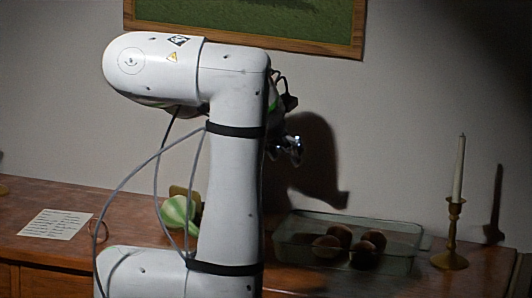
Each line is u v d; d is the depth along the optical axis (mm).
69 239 2816
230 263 2163
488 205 3030
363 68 2983
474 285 2767
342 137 3047
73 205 3039
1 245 2749
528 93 2926
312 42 2974
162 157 3154
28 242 2780
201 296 2180
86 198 3096
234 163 2133
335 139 3052
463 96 2958
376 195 3077
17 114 3194
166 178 3170
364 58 2975
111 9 3058
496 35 2898
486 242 3060
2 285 2796
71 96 3150
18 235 2815
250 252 2175
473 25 2901
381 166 3051
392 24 2937
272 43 2989
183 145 3133
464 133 2985
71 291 2762
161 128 3130
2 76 3169
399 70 2968
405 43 2945
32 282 2774
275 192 3125
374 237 2881
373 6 2932
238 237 2158
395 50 2955
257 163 2156
